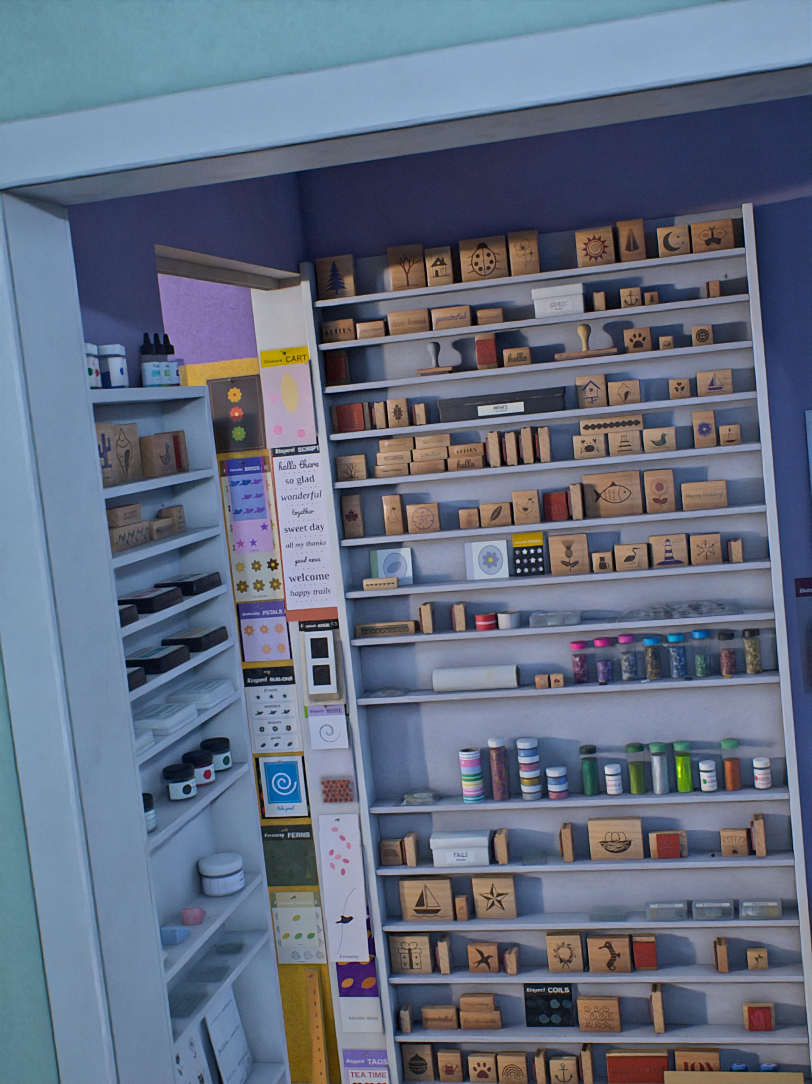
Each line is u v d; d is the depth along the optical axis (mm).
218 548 2058
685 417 2712
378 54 1206
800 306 2647
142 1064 1439
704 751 2782
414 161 2778
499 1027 2920
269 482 2927
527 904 2905
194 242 2254
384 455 2826
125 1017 1410
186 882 2004
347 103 1203
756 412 2681
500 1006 2945
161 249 2175
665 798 2749
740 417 2689
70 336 1411
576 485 2727
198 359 2931
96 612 1419
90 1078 1377
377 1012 2995
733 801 2781
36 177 1275
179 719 1857
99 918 1373
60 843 1353
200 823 2070
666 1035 2816
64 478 1375
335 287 2806
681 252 2639
